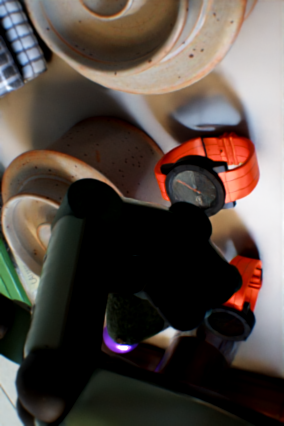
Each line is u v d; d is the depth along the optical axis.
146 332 0.396
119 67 0.234
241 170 0.294
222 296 0.110
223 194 0.297
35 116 0.422
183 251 0.113
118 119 0.380
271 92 0.307
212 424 0.071
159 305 0.120
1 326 0.117
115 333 0.390
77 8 0.244
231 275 0.111
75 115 0.399
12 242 0.371
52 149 0.351
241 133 0.337
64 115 0.405
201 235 0.114
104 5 0.225
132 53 0.239
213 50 0.228
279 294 0.411
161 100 0.352
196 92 0.335
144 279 0.120
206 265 0.110
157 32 0.231
